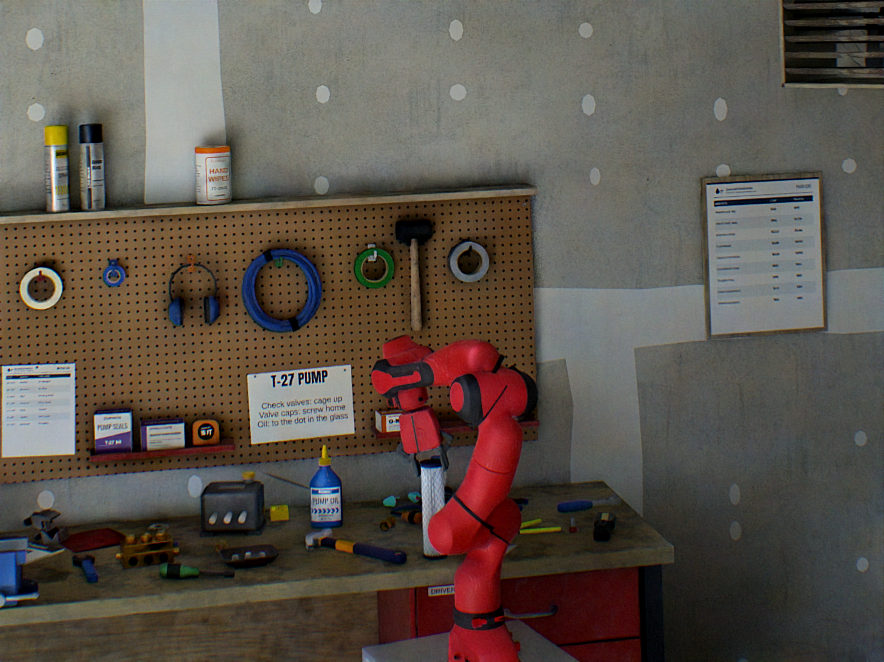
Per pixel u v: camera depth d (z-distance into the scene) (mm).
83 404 5138
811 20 5006
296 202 5147
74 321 5135
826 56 5000
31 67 5139
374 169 5322
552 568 4716
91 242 5145
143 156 5197
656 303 5482
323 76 5295
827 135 5588
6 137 5125
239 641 5195
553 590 4757
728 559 5521
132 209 5066
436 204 5332
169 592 4536
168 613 5157
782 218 5544
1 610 4454
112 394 5154
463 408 4260
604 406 5449
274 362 5241
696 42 5510
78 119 5163
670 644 5485
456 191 5256
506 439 4240
